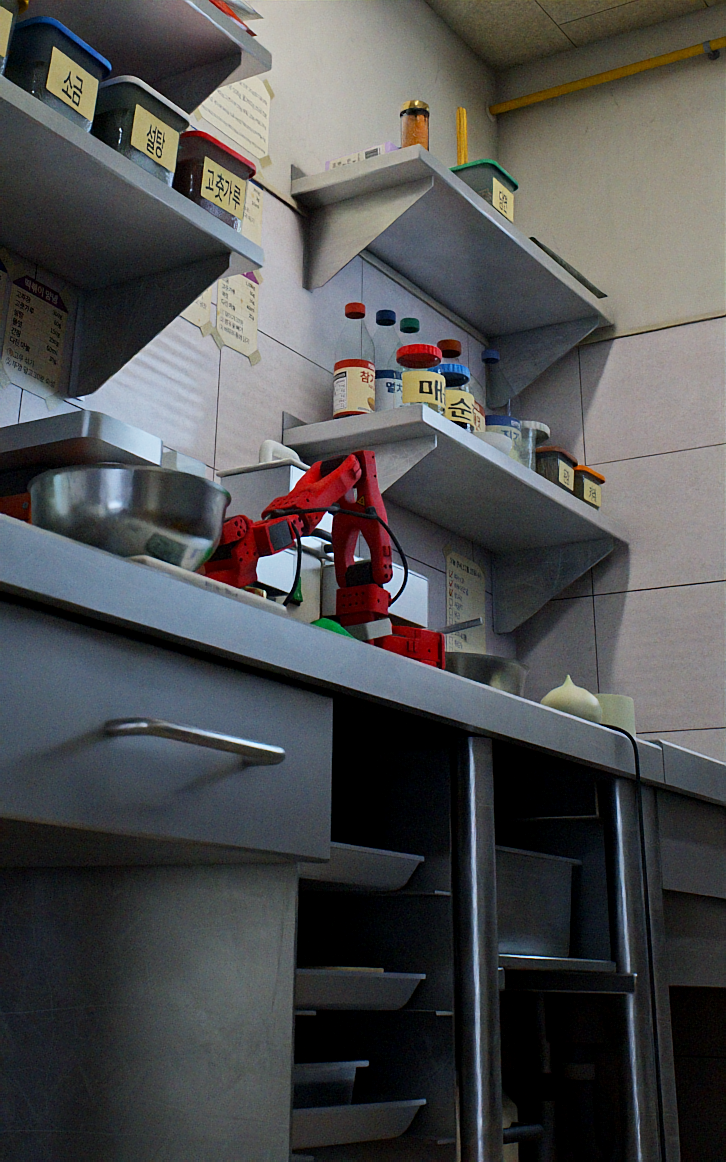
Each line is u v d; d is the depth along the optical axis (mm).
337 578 1624
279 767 1171
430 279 2815
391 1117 1294
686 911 1871
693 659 2655
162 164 1821
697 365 2872
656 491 2818
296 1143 1190
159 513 1181
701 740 2592
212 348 2240
